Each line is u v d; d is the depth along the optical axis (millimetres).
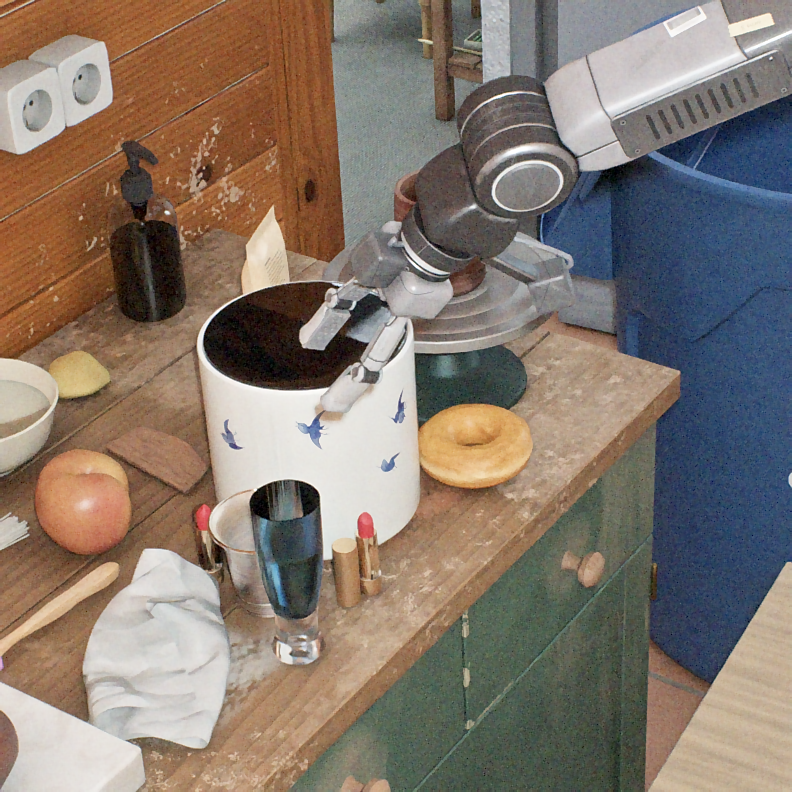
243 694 1478
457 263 1116
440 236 1090
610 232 2434
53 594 1590
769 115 2686
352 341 1563
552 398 1796
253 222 2169
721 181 2173
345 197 3868
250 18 2061
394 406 1558
